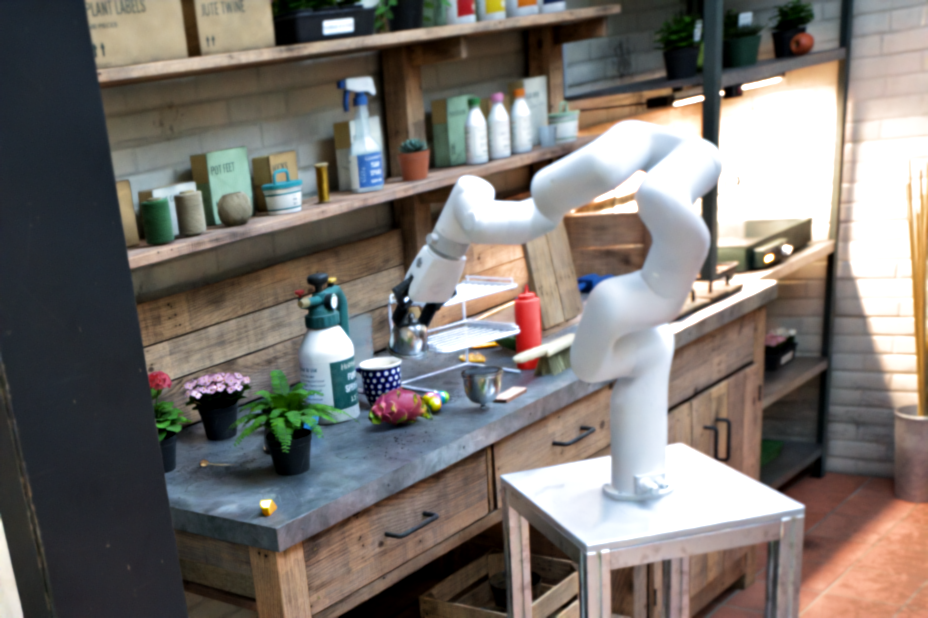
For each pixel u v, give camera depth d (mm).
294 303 2784
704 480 2073
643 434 1998
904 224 3691
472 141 2897
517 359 2432
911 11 3475
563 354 2563
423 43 2792
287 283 2753
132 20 2065
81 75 1010
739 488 2011
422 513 2206
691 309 2868
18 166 984
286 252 2786
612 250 3353
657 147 1817
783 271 3565
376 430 2346
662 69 3839
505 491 2259
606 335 1879
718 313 2871
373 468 2114
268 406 2122
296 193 2468
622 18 3610
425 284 2184
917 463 3721
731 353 3020
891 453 3965
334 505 1988
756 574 3477
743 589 3385
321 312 2379
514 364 2680
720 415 3001
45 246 1017
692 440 2912
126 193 2308
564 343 2550
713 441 3000
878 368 3899
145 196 2370
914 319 3601
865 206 3751
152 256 2176
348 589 2093
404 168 2763
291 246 2794
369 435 2320
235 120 2598
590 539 1905
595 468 2225
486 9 2845
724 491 2009
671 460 2199
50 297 1030
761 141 3912
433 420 2348
